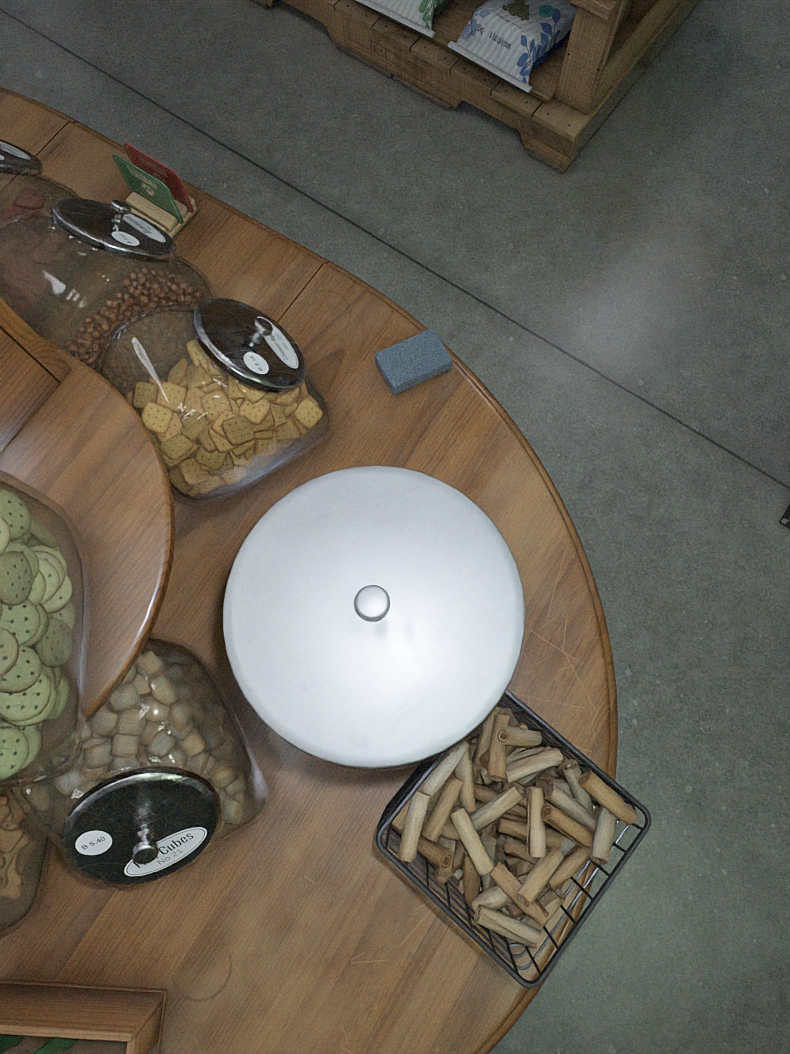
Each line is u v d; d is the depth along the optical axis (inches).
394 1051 27.32
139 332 35.72
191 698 27.50
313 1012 27.72
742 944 54.50
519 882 23.92
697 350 69.43
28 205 36.09
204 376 30.56
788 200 74.48
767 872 55.94
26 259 35.81
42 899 28.96
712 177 75.42
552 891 24.17
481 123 77.79
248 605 17.59
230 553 33.14
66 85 79.86
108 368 35.32
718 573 62.95
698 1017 53.12
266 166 76.34
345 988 27.95
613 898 55.50
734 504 64.81
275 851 29.41
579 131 70.75
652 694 59.97
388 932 28.51
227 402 29.86
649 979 53.87
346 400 35.38
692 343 69.66
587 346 69.66
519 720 28.85
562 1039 52.79
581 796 25.21
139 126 78.07
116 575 23.05
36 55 81.18
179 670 26.50
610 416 67.46
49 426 24.61
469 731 16.76
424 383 35.62
